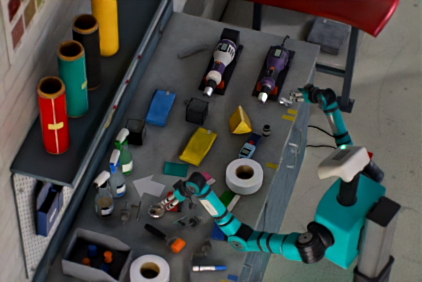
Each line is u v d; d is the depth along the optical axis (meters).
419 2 7.487
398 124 6.852
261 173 5.372
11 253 4.630
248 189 5.340
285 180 5.976
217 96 5.730
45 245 4.969
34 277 4.958
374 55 7.191
